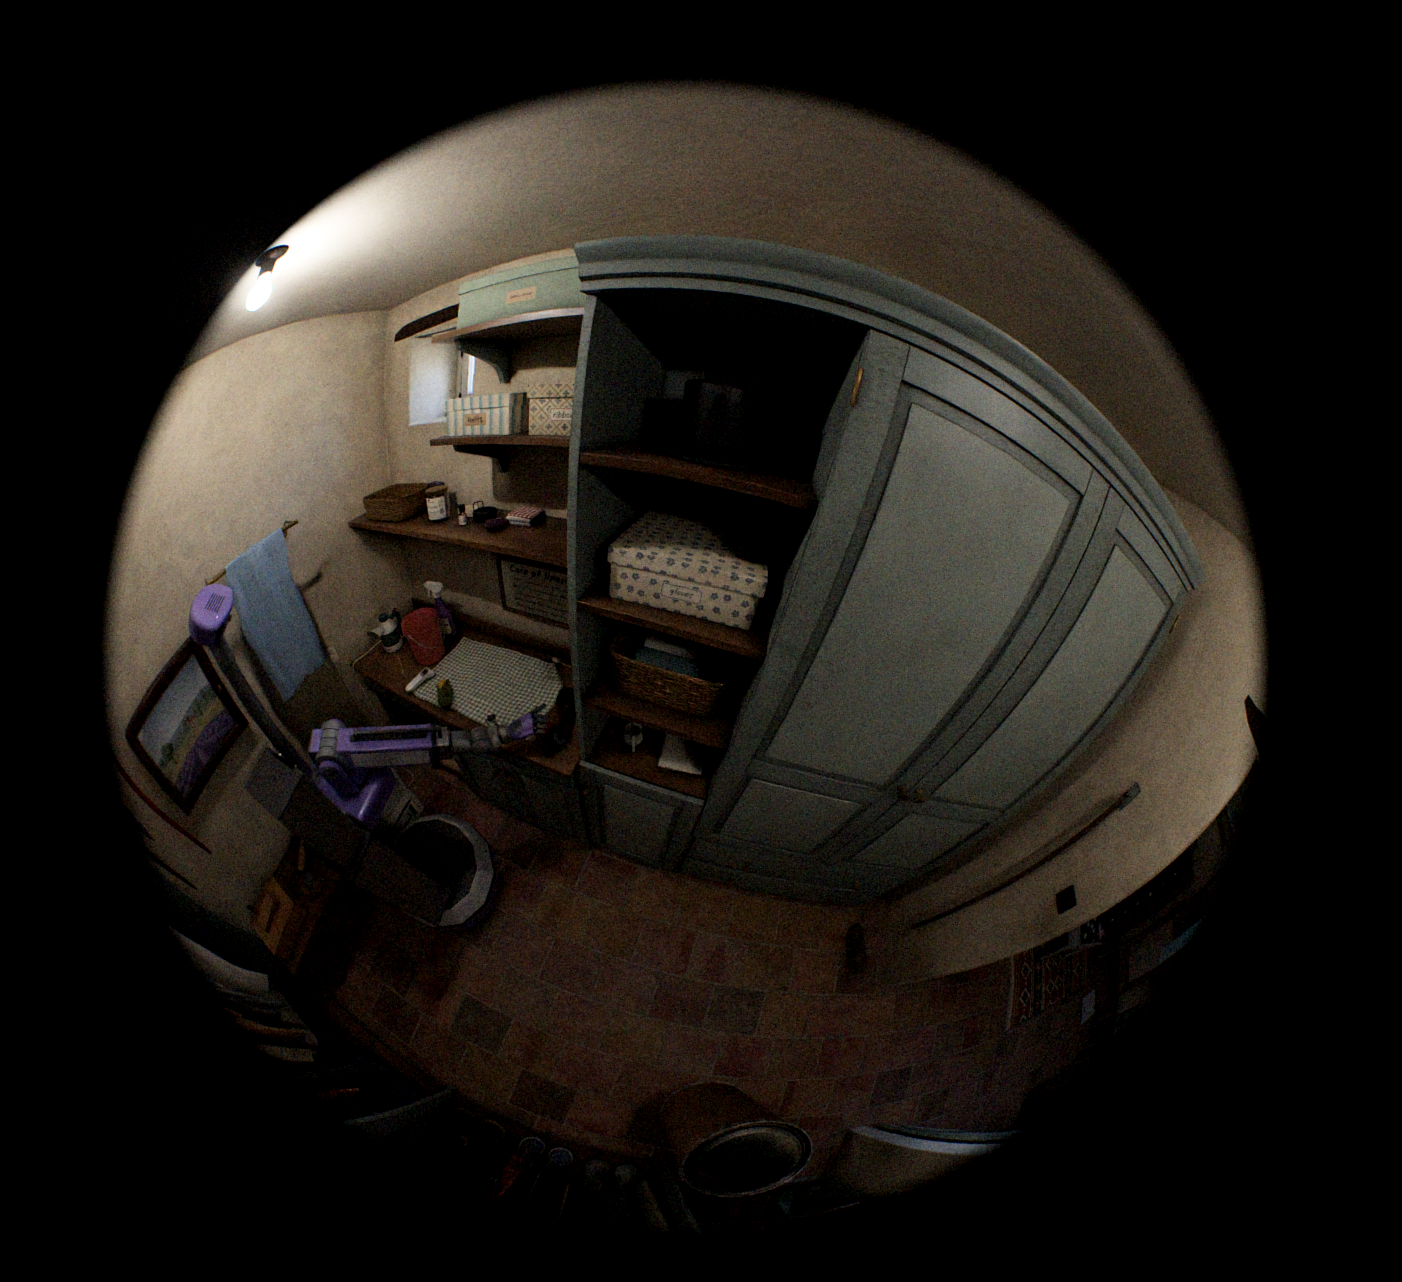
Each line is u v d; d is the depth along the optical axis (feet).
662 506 3.317
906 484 1.443
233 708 1.817
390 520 3.316
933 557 1.613
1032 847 2.602
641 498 3.131
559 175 0.545
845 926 4.907
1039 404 0.857
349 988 2.159
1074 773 2.353
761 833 3.775
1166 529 0.645
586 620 2.795
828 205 0.741
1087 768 2.162
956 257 0.705
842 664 2.187
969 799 2.666
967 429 1.164
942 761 2.444
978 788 2.549
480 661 4.628
